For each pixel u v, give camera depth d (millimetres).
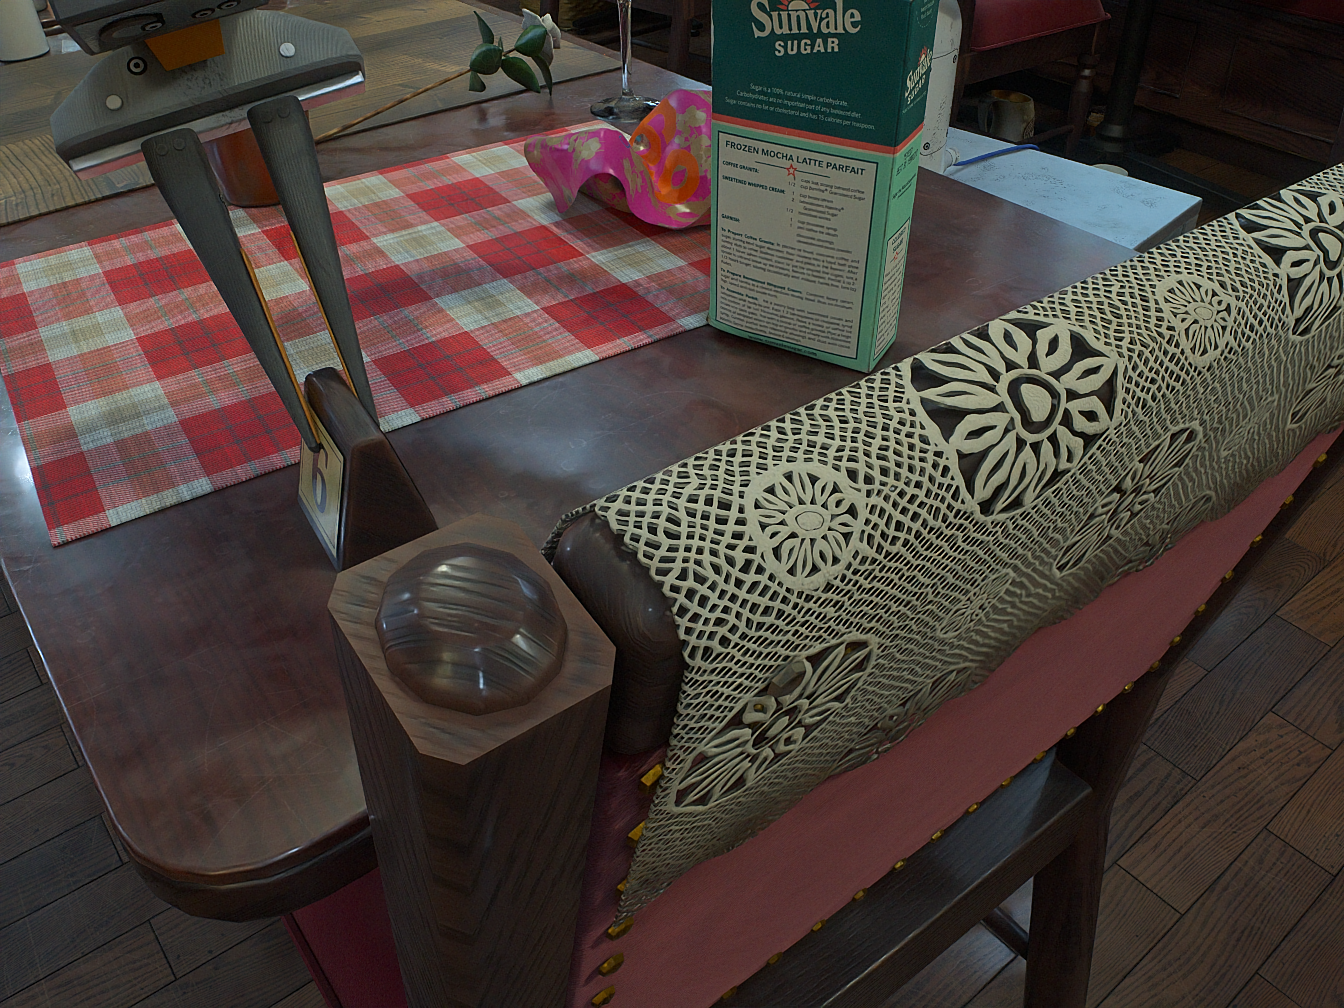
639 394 519
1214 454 306
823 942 616
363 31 1026
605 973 292
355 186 722
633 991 341
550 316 577
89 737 356
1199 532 401
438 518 447
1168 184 2289
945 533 207
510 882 198
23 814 1089
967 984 948
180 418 503
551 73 911
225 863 319
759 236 515
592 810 198
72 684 375
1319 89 2229
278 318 579
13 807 1096
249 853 322
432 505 453
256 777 344
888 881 646
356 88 431
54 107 868
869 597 204
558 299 592
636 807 223
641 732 191
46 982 947
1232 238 263
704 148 671
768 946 432
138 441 489
